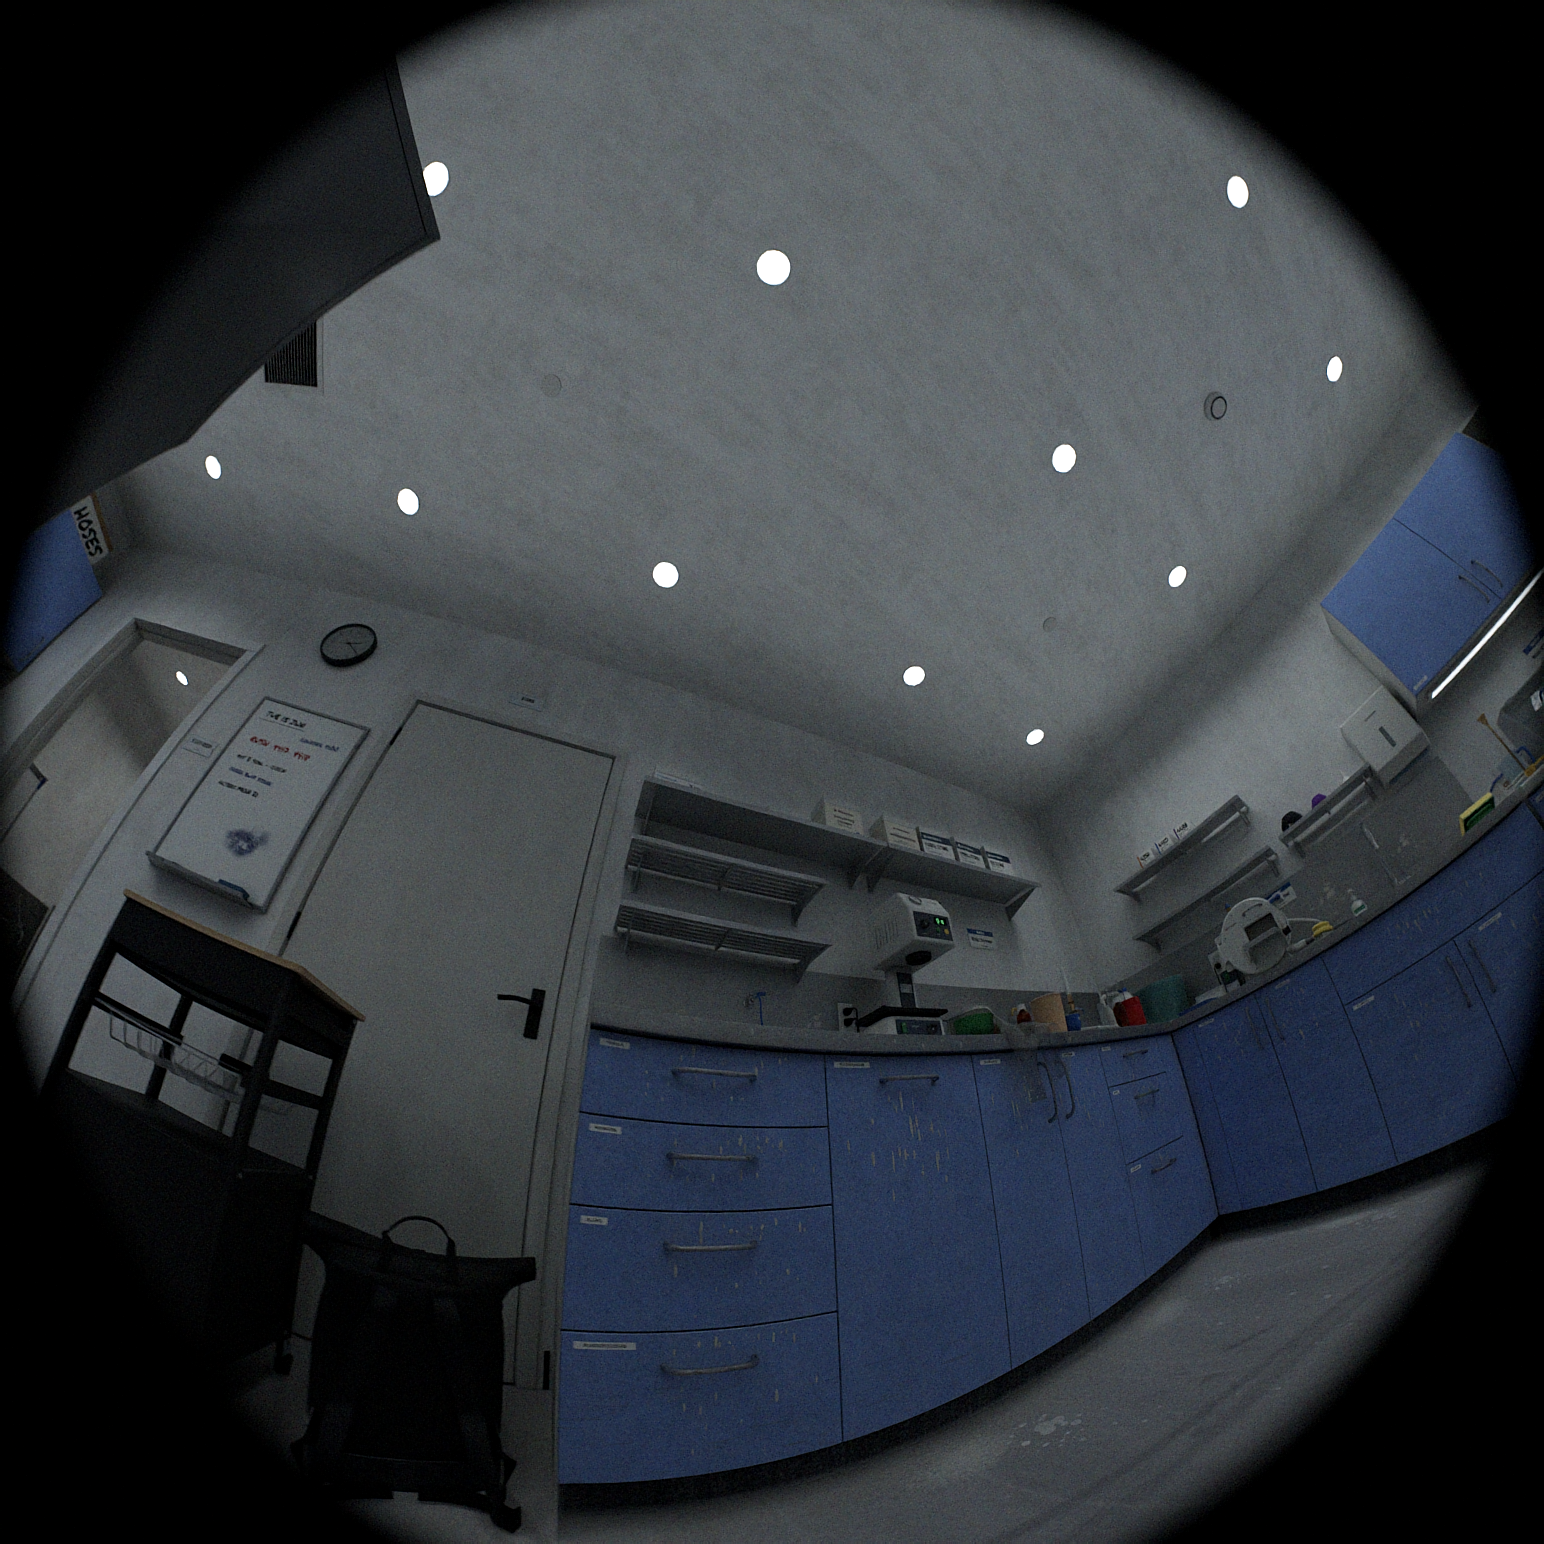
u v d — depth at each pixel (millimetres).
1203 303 924
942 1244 755
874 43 504
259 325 220
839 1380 532
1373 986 808
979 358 1273
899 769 2824
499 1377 439
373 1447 238
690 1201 666
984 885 2320
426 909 1267
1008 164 752
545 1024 1254
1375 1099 685
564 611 2025
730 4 410
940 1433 524
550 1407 582
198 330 150
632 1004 1406
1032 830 3145
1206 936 1877
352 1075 900
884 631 2172
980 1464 402
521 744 1791
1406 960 720
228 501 1247
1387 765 1070
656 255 1026
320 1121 660
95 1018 486
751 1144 768
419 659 1781
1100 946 2506
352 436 1258
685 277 1090
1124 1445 324
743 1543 278
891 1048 982
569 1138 1093
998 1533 238
